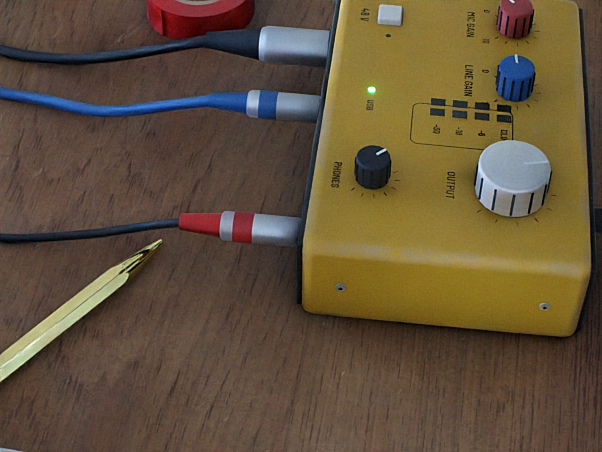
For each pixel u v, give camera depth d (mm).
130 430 552
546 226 563
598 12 745
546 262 550
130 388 567
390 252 554
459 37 647
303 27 732
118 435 550
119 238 625
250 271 612
